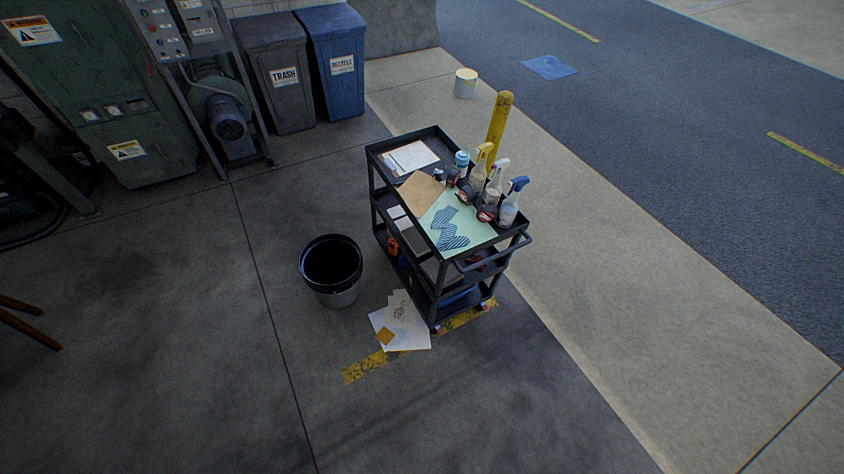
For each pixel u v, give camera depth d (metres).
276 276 2.514
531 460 1.861
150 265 2.535
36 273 2.462
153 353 2.143
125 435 1.869
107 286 2.418
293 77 3.120
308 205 2.959
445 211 1.723
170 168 2.895
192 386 2.033
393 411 1.987
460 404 2.022
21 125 2.172
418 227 1.631
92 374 2.055
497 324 2.341
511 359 2.197
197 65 2.983
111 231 2.715
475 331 2.305
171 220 2.805
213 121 2.767
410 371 2.129
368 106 3.938
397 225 2.159
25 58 2.009
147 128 2.588
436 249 1.523
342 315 2.343
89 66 2.170
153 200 2.933
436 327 2.183
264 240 2.712
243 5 3.046
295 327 2.279
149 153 2.726
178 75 3.198
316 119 3.746
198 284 2.452
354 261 2.370
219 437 1.878
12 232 2.677
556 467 1.846
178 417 1.931
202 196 2.982
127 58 2.251
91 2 1.979
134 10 1.929
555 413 2.010
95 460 1.795
